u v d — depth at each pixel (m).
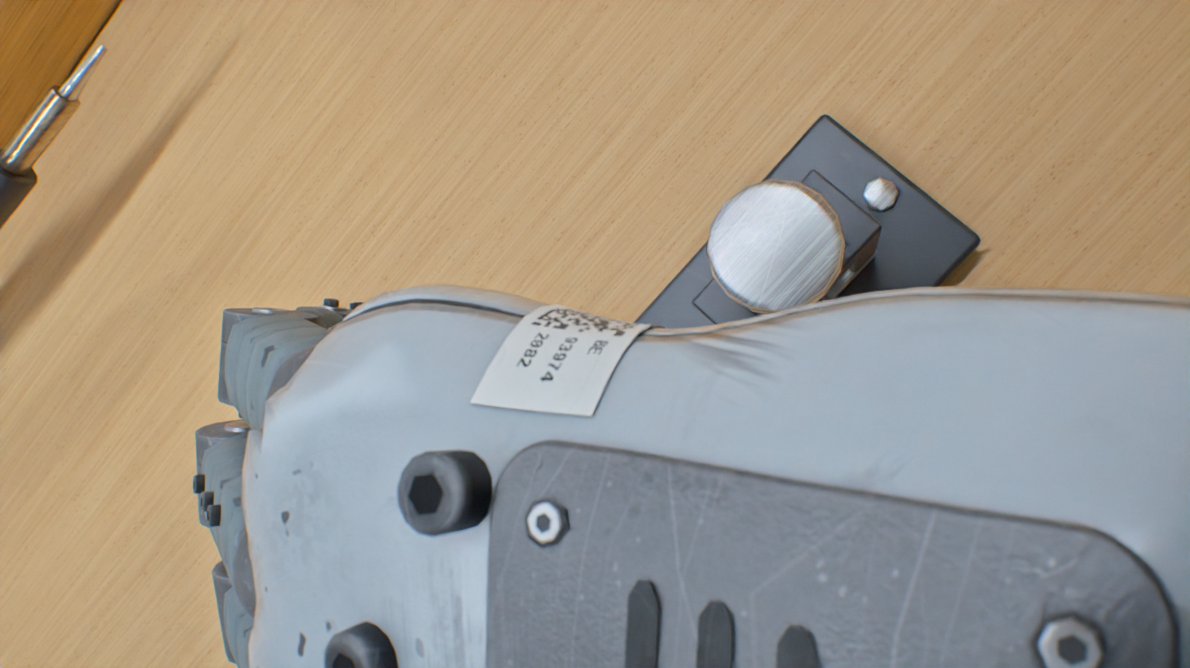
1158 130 0.228
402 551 0.063
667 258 0.268
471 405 0.062
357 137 0.306
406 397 0.065
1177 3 0.228
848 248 0.192
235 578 0.082
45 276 0.350
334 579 0.068
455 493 0.055
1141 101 0.229
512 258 0.285
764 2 0.263
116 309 0.337
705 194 0.265
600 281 0.275
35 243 0.353
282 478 0.072
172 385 0.326
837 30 0.256
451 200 0.293
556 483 0.056
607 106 0.277
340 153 0.308
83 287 0.343
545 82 0.284
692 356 0.059
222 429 0.119
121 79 0.343
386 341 0.070
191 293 0.326
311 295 0.309
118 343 0.336
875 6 0.252
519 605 0.056
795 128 0.258
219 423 0.123
